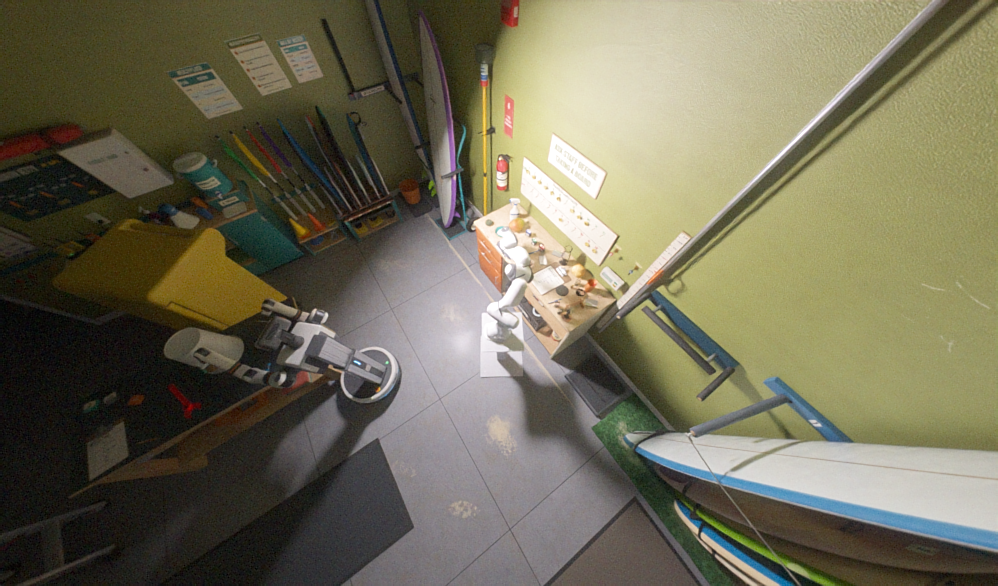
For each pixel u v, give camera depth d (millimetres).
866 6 697
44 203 2259
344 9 2410
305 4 2265
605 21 1226
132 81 2070
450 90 2743
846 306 1026
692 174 1245
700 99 1080
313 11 2318
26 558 2170
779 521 1419
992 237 712
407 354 2914
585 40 1345
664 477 2150
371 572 2086
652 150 1342
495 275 2930
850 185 869
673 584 2016
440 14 2239
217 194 2586
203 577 2090
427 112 2607
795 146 911
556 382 2740
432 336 3007
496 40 1855
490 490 2320
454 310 3156
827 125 847
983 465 780
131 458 1802
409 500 2298
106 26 1849
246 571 2101
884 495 804
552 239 2501
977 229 724
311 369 1757
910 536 1153
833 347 1126
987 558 964
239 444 2531
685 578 2030
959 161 697
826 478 967
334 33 2486
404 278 3386
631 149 1432
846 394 1173
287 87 2575
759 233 1142
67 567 1938
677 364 1975
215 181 2562
